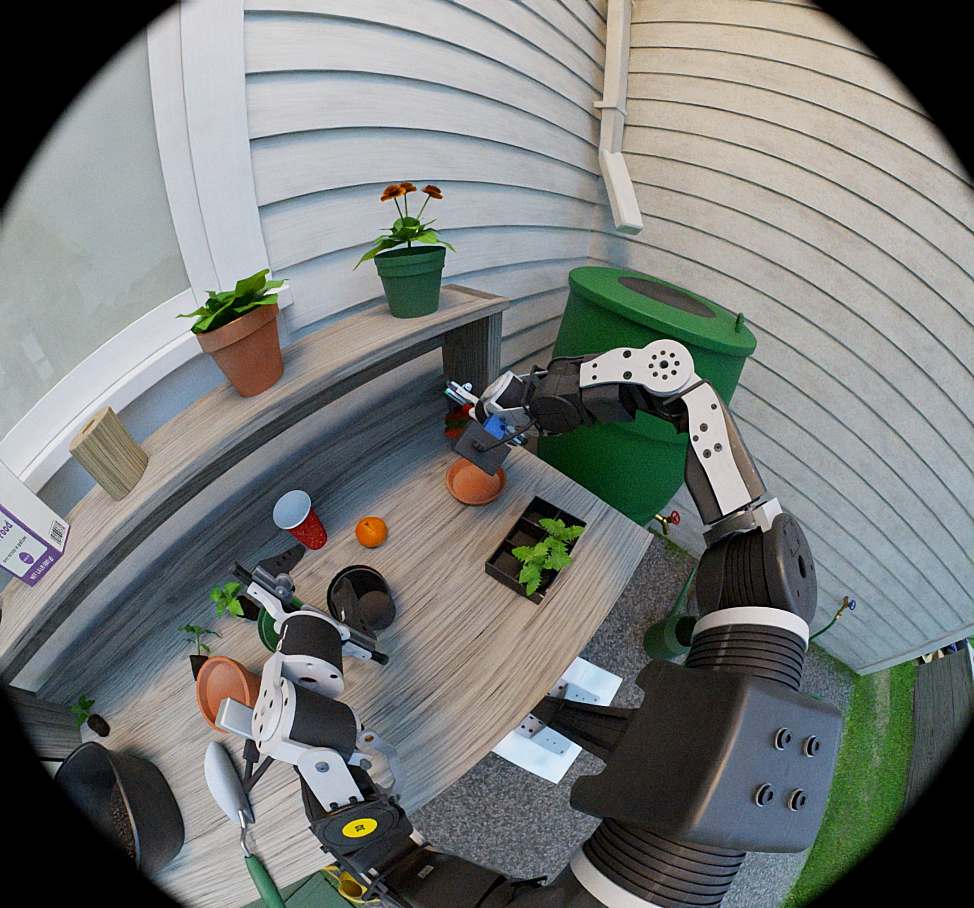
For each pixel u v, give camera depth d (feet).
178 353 0.764
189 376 0.911
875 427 1.381
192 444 0.714
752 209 1.480
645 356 0.855
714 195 1.672
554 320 3.448
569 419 1.111
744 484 0.596
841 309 1.295
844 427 1.743
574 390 1.015
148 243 0.460
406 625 1.345
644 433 1.892
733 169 1.335
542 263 2.673
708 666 0.408
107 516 0.433
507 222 2.007
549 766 1.522
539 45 0.803
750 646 0.364
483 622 1.385
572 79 1.210
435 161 1.264
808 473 2.326
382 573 1.540
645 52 0.842
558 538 1.408
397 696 1.071
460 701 1.084
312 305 1.346
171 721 0.526
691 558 4.477
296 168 0.776
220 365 0.748
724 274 2.157
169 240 0.544
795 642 0.315
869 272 0.846
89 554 0.317
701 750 0.225
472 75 0.871
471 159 1.407
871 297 0.947
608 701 1.930
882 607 1.437
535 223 2.224
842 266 1.071
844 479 1.893
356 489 1.936
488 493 1.935
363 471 2.030
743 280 2.017
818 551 2.430
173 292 0.702
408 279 1.162
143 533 0.767
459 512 1.855
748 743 0.181
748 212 1.531
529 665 1.225
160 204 0.400
